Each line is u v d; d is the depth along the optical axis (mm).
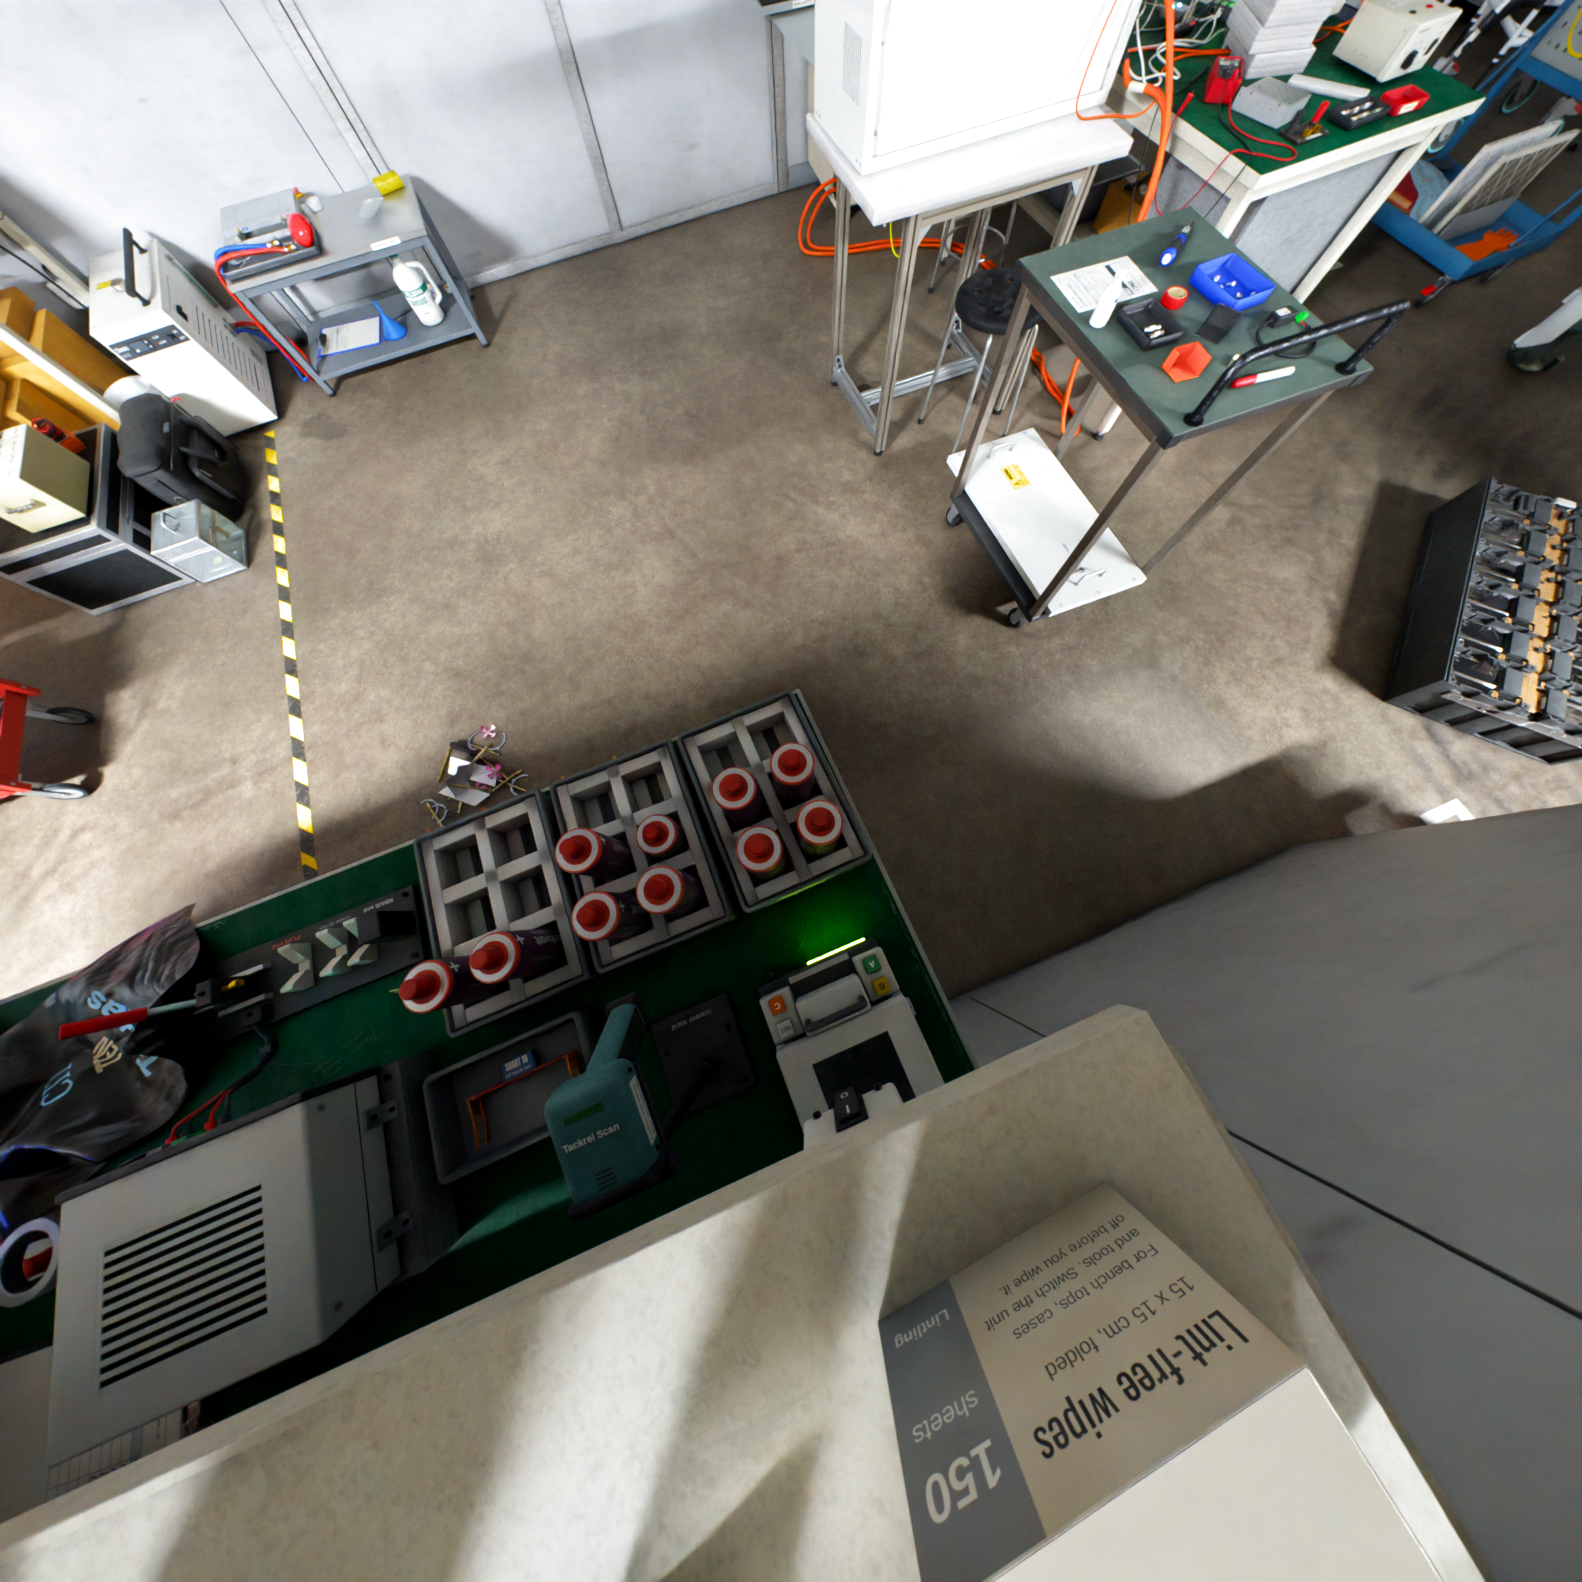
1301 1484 114
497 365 2282
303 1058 658
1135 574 1554
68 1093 629
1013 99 1268
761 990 600
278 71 1783
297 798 1650
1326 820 1459
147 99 1737
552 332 2335
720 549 1885
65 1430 431
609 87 2091
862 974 577
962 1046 623
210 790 1676
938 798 1539
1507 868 785
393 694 1758
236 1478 187
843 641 1732
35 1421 552
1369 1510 112
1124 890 1427
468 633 1823
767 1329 193
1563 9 1779
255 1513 184
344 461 2137
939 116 1246
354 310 2327
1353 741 1528
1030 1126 209
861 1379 187
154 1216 477
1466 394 1935
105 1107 633
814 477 1973
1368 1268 335
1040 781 1539
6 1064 645
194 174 1902
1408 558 1720
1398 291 2132
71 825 1662
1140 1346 141
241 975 672
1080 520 1629
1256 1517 113
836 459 1997
